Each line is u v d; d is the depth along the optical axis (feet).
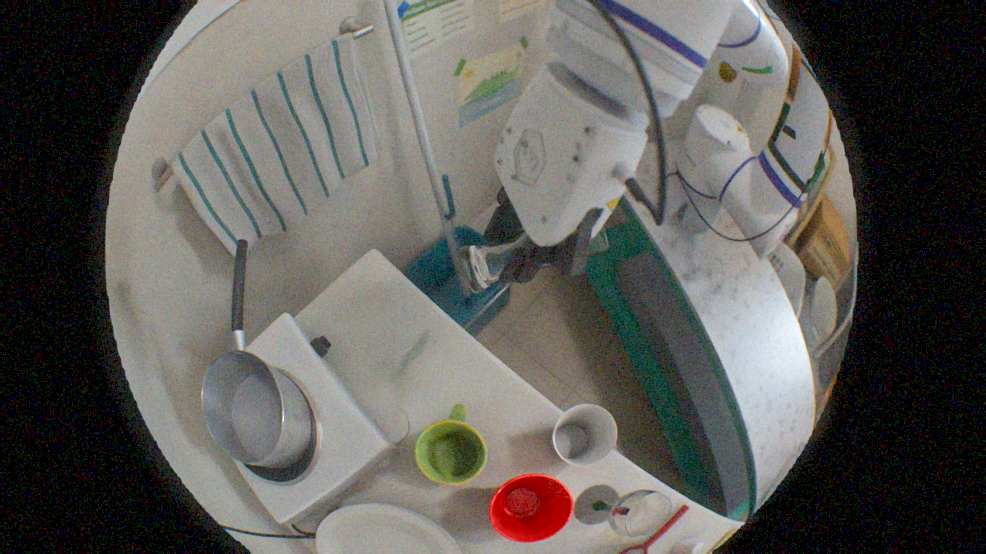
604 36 0.510
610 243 4.294
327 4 1.661
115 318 0.860
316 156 2.081
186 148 1.301
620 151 0.661
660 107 0.589
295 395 1.367
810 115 1.215
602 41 0.517
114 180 0.848
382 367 1.858
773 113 2.398
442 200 3.206
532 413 1.721
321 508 1.391
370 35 2.086
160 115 1.127
